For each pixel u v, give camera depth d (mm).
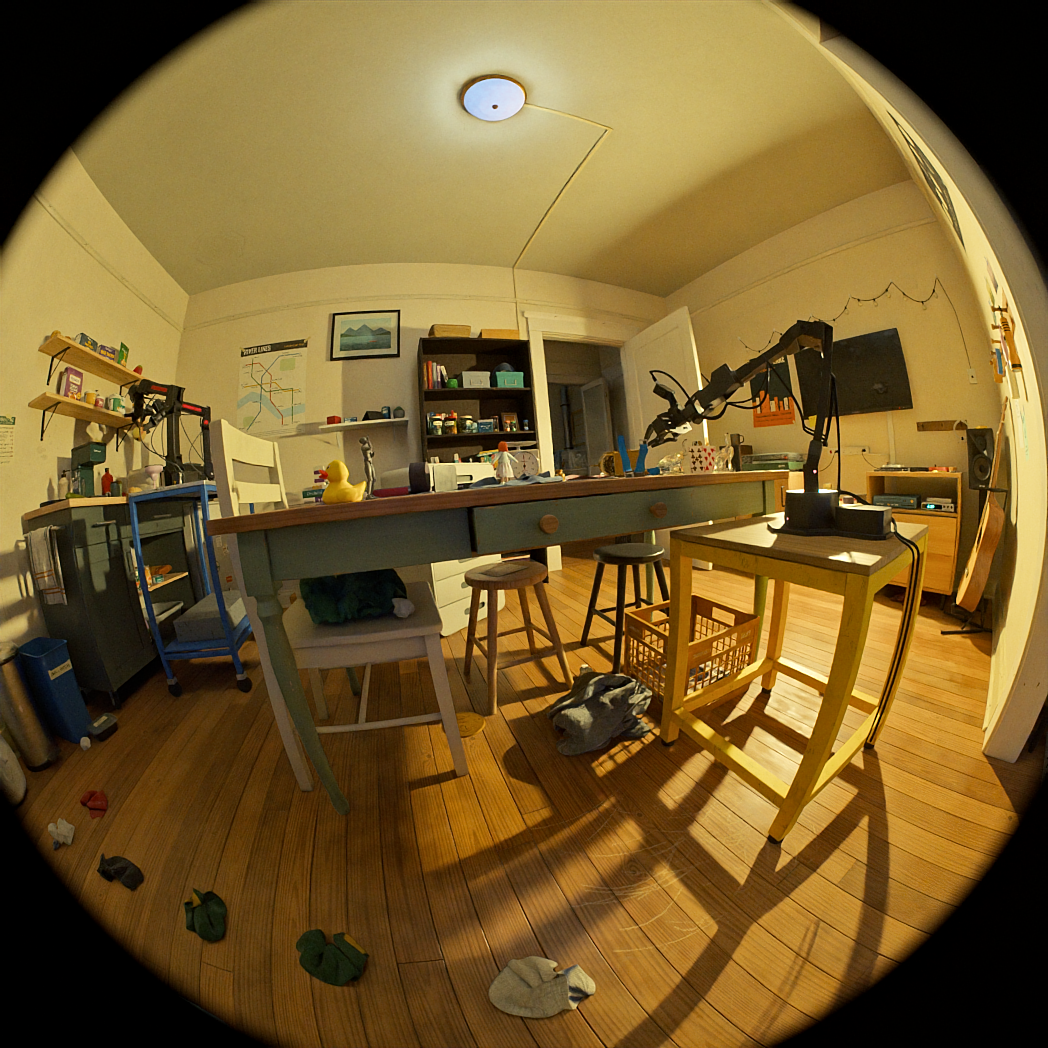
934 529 957
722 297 2520
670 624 801
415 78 679
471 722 1034
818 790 396
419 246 2199
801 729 709
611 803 652
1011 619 326
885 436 1473
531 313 2735
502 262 2584
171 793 463
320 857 460
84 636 613
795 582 459
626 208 1844
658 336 2610
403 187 1508
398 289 2404
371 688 1249
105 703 682
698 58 444
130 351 1192
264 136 718
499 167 1448
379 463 2492
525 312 2714
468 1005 163
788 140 785
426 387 2338
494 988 201
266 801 585
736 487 905
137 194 505
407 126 1007
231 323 1966
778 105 552
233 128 547
